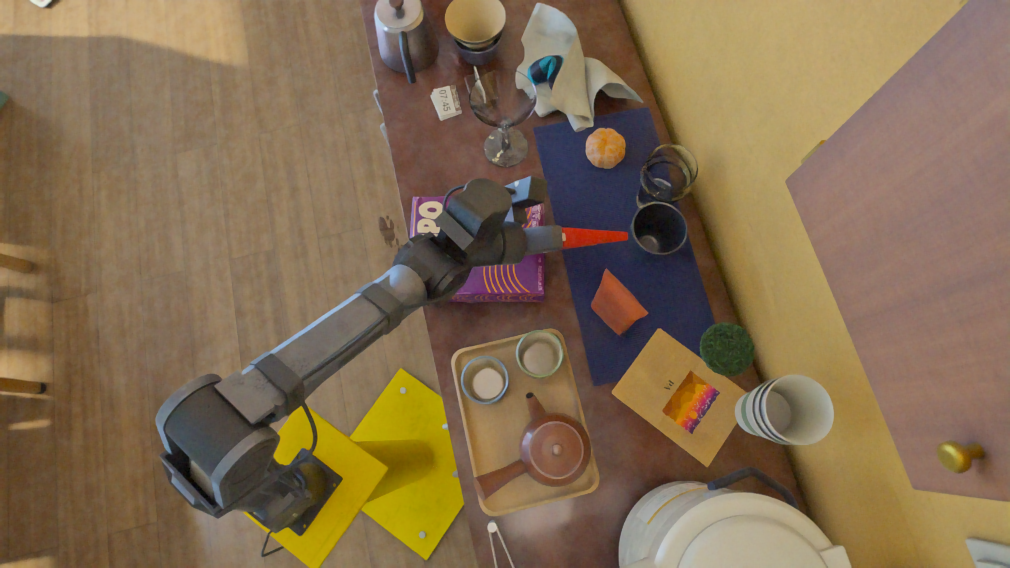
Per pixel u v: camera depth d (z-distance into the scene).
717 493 0.593
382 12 0.934
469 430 0.832
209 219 1.877
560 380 0.855
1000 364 0.281
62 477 1.651
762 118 0.701
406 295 0.598
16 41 2.099
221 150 1.949
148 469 1.654
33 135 1.981
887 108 0.315
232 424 0.455
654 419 0.840
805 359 0.738
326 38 2.073
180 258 1.840
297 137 1.958
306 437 0.851
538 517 0.806
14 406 1.712
